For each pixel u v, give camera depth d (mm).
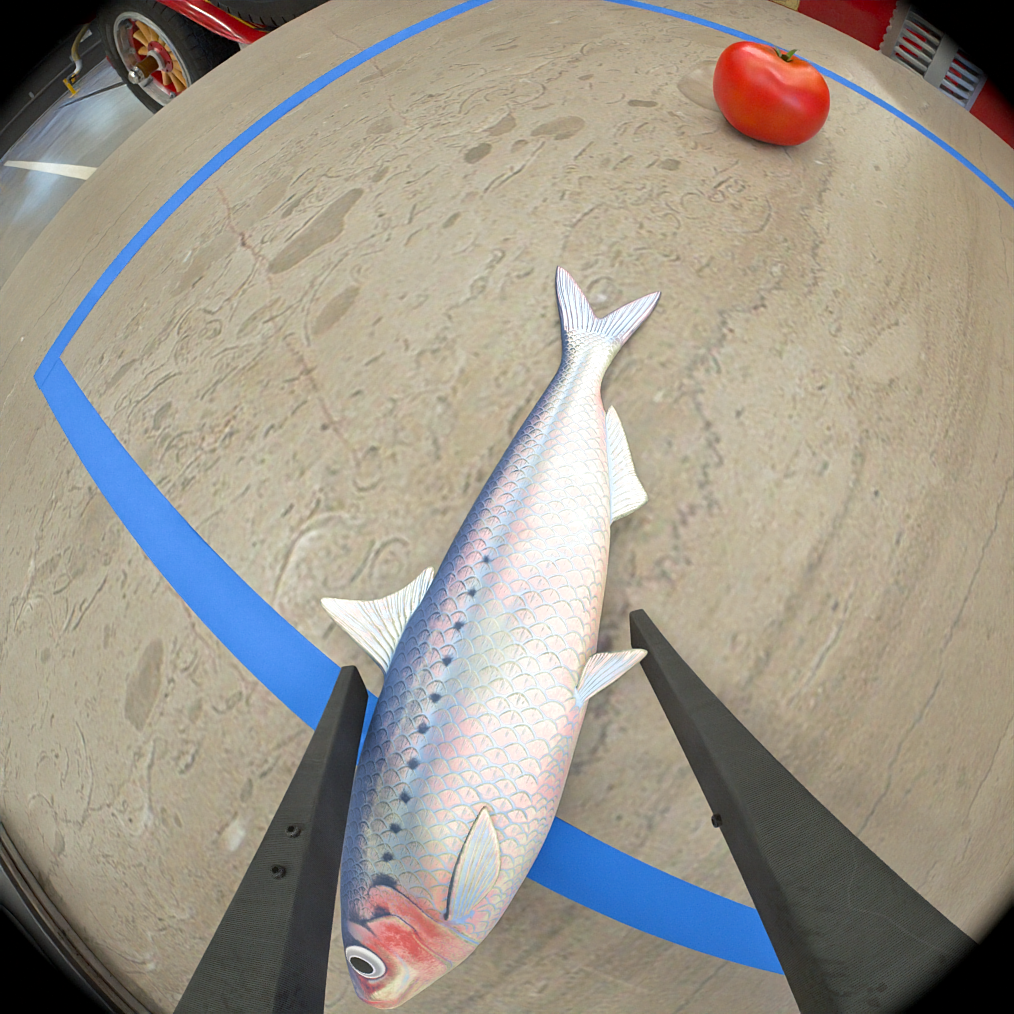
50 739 131
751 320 148
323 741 87
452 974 103
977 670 109
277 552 142
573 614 106
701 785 74
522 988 99
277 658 134
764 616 125
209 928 108
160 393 164
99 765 127
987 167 176
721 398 142
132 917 108
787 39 221
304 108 215
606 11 233
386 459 146
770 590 126
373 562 139
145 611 141
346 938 82
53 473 163
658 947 100
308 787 75
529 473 124
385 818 91
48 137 2524
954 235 156
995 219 160
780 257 155
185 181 210
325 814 73
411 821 89
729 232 159
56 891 108
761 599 126
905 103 197
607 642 128
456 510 140
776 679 120
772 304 150
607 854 112
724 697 120
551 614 105
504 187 173
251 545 144
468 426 147
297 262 173
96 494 156
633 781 117
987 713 103
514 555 113
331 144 197
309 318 164
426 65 216
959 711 106
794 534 130
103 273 197
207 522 147
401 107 201
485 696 98
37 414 176
